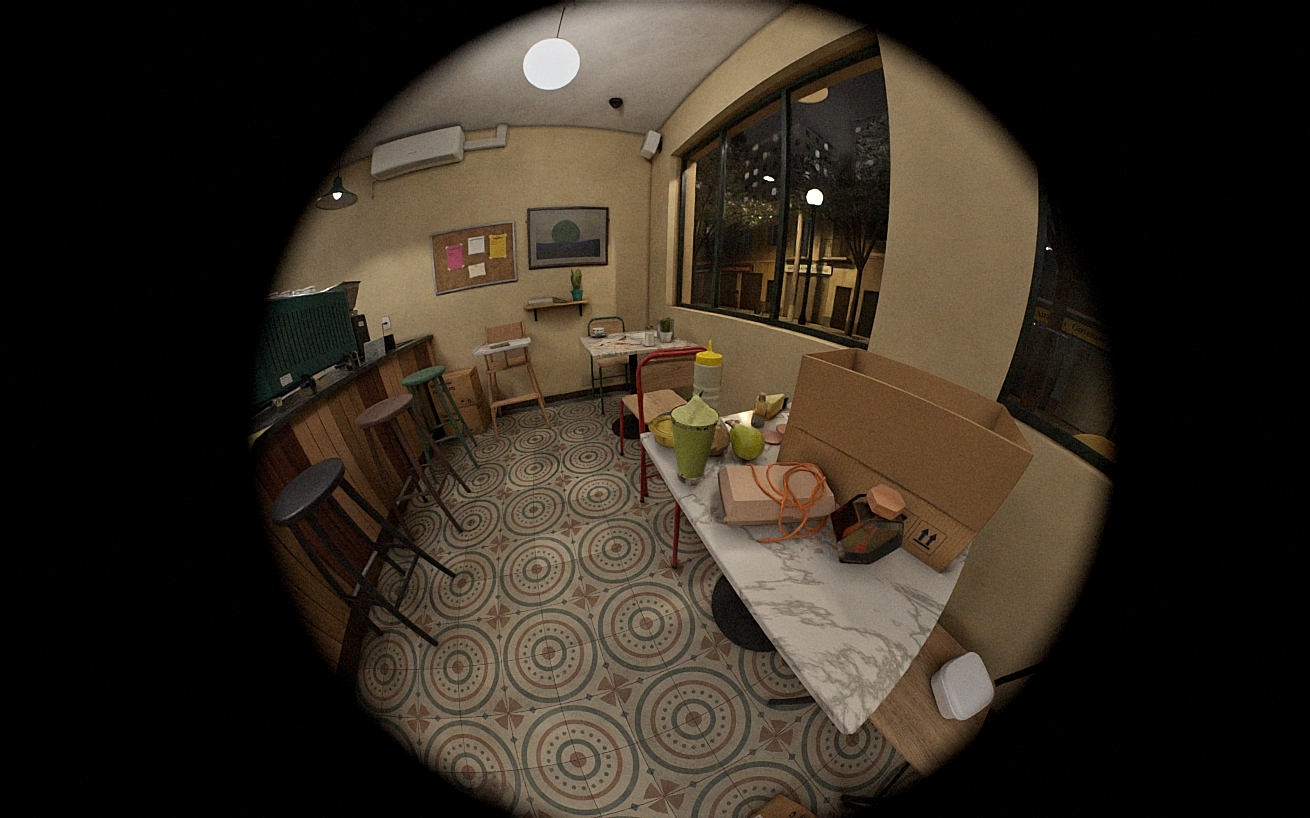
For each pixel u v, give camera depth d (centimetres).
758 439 53.8
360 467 72.1
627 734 43.4
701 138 122.8
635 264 227.1
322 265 70.5
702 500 46.5
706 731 45.4
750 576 32.6
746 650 71.0
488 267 165.8
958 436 24.2
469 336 184.1
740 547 37.2
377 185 72.8
